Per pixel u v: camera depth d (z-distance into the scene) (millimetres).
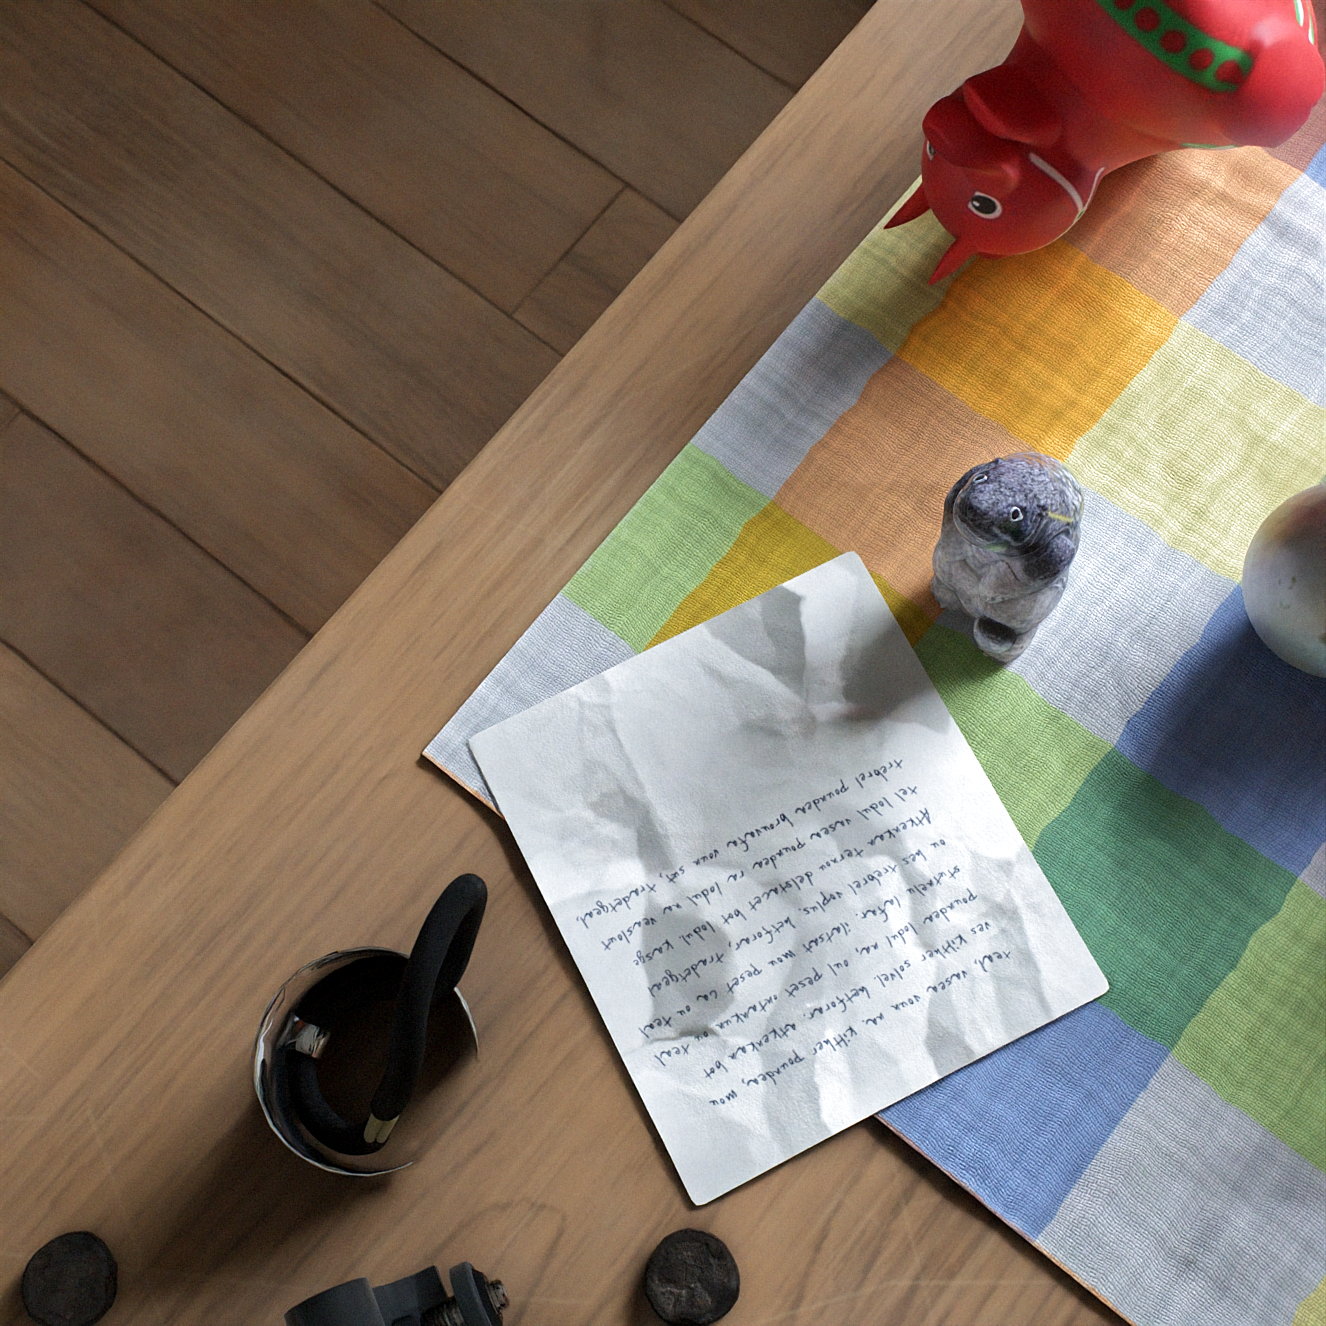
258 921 448
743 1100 430
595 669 461
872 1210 423
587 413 483
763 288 491
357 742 459
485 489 478
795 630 461
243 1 1381
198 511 1267
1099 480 470
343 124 1349
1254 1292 414
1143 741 450
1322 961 434
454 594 470
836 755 451
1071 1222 419
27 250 1328
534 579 470
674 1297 416
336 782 457
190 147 1348
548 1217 425
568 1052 436
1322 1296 414
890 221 475
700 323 489
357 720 461
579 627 464
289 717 462
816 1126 427
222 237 1326
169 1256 426
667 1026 435
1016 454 409
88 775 1217
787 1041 432
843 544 468
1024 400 477
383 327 1302
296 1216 428
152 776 1215
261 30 1373
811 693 456
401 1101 383
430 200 1329
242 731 461
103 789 1214
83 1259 423
